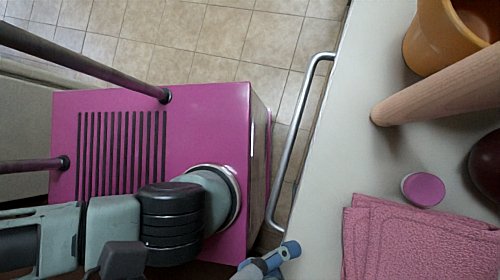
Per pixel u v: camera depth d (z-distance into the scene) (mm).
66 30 1592
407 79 280
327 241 299
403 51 275
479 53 121
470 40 160
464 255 235
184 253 374
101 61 1505
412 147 277
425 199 252
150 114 673
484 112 259
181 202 371
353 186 293
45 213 307
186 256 376
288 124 1177
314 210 304
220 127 616
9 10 1750
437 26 177
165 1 1389
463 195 262
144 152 678
